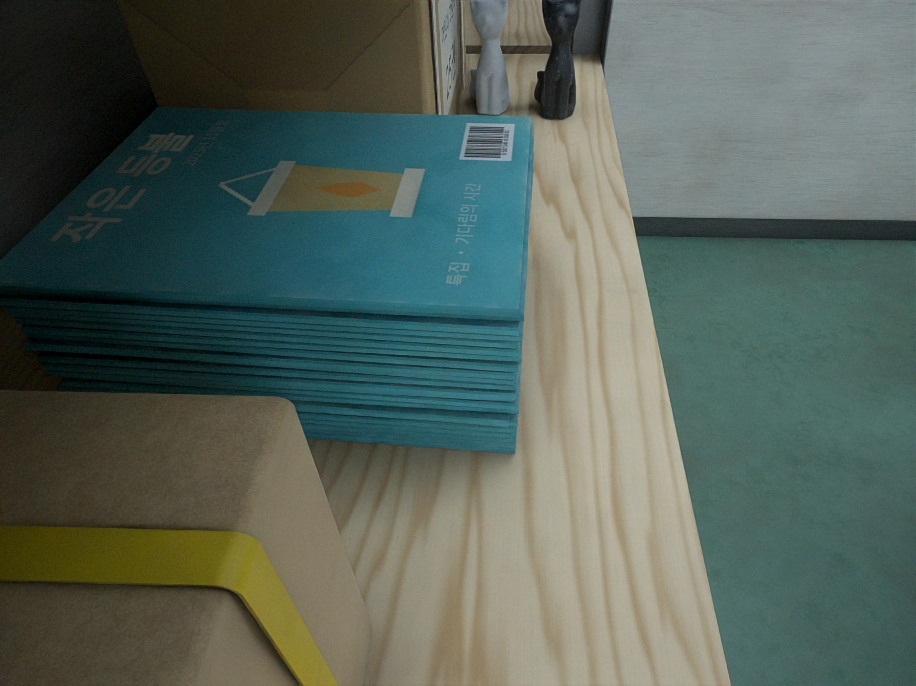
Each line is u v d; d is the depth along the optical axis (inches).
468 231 12.44
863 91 74.40
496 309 10.79
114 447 6.20
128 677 4.70
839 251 86.88
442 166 14.29
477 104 25.88
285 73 18.22
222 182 14.00
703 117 77.86
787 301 79.86
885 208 85.16
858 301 79.51
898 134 77.80
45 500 5.79
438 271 11.55
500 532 12.60
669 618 11.34
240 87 18.66
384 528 12.73
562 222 20.32
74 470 6.02
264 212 13.10
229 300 11.28
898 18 68.74
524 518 12.81
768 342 74.78
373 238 12.35
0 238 19.90
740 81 74.47
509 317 11.01
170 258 12.03
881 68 72.46
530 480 13.44
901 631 51.34
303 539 7.13
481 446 13.88
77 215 13.17
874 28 69.57
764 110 76.74
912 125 76.90
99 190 13.86
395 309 11.01
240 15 17.23
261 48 17.79
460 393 12.41
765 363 72.39
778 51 71.84
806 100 75.55
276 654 6.39
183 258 12.02
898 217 86.01
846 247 87.47
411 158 14.58
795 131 78.35
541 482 13.40
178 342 12.42
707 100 76.33
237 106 19.10
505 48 31.58
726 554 56.14
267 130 15.74
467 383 12.29
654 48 72.48
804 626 51.69
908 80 73.22
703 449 64.14
